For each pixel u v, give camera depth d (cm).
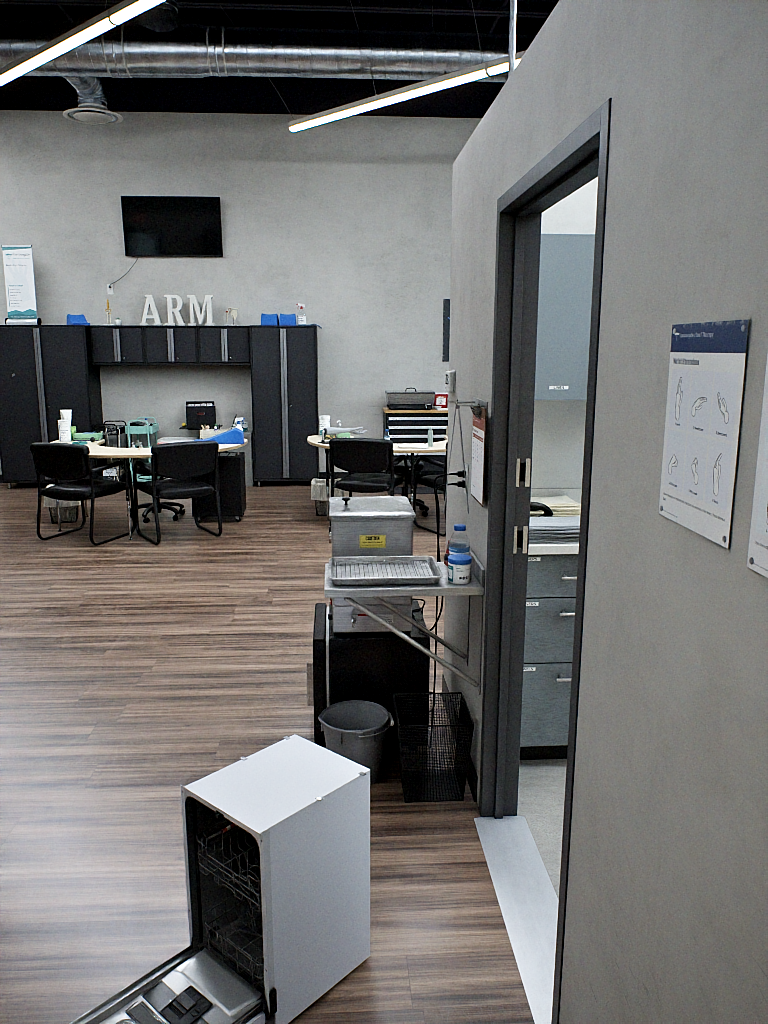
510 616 260.2
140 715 352.8
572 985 170.3
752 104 93.9
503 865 250.0
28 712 355.0
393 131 908.2
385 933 221.2
